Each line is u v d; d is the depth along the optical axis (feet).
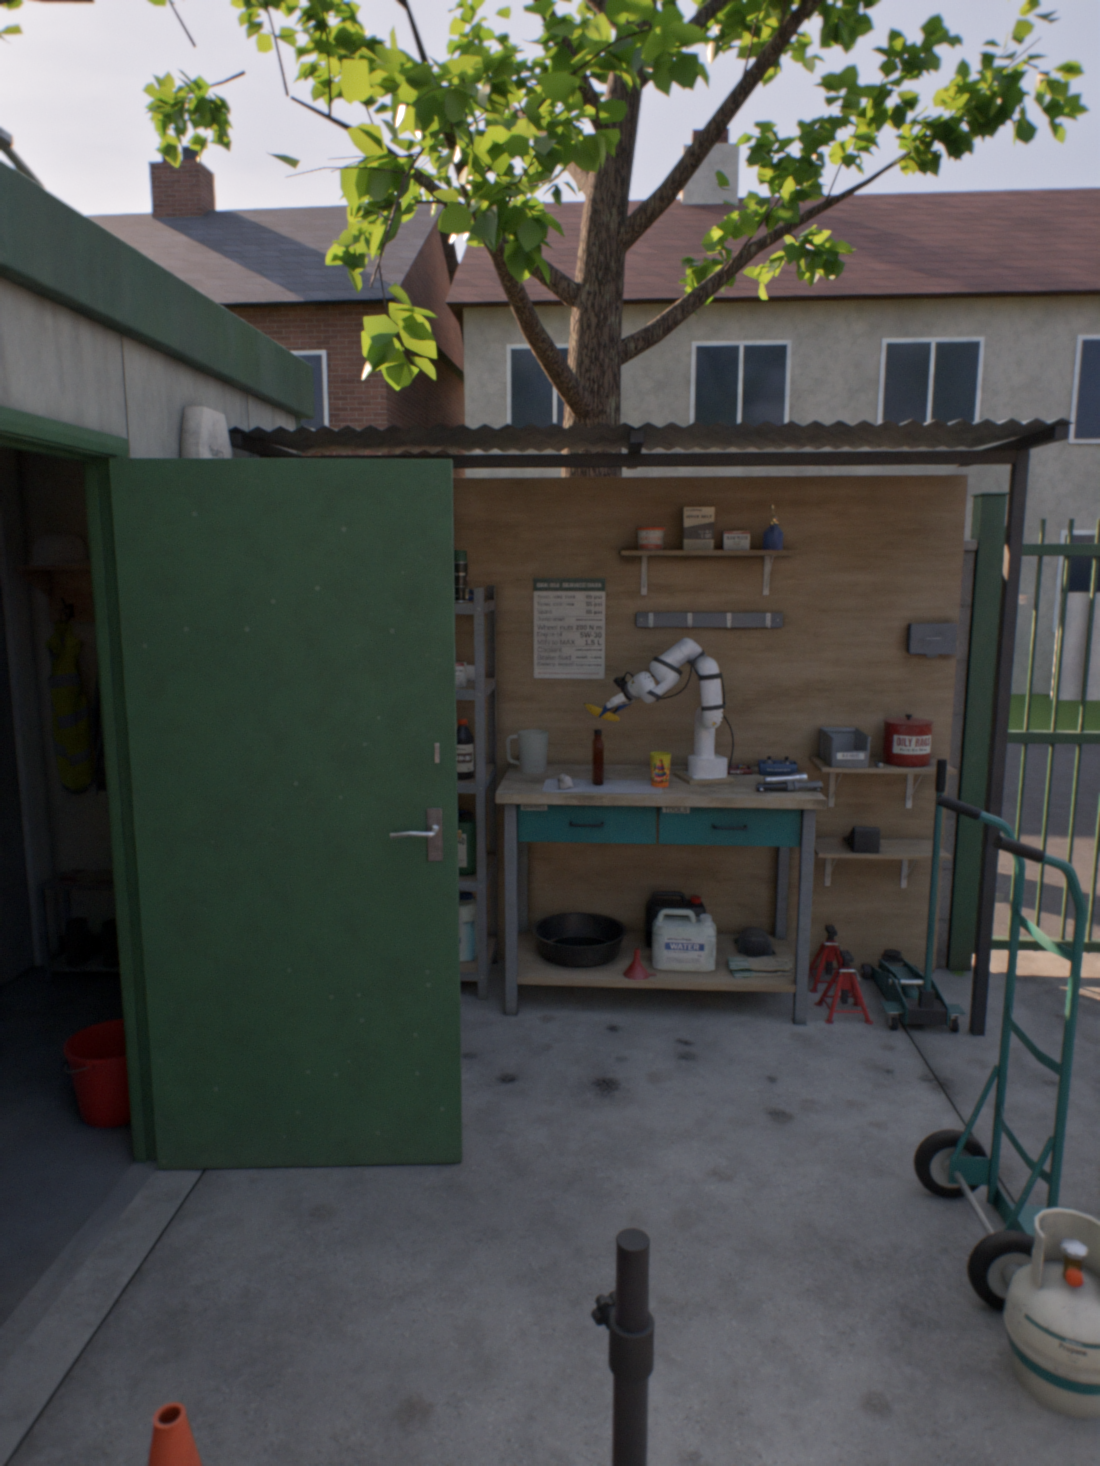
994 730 11.375
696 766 12.522
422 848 8.855
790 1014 12.524
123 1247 8.253
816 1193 8.958
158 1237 8.397
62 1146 9.669
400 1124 9.281
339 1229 8.473
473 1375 6.949
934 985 12.399
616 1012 12.578
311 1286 7.805
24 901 13.762
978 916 11.805
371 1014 9.094
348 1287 7.794
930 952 11.851
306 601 8.464
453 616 8.530
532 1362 7.062
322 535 8.380
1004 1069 8.499
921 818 13.460
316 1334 7.319
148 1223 8.553
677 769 13.320
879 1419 6.595
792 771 12.860
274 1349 7.180
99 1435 6.476
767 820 11.917
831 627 13.132
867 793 13.457
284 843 8.803
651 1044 11.738
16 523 13.362
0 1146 9.671
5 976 13.350
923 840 13.404
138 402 8.802
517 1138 9.814
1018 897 8.253
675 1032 12.040
